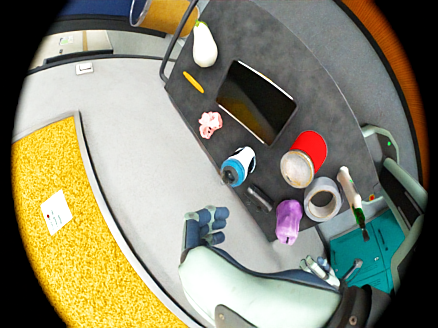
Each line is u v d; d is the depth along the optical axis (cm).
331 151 27.7
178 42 129.7
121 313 15.2
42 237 9.8
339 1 35.0
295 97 29.0
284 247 62.6
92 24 56.0
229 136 44.0
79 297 10.7
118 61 49.3
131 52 190.3
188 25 104.3
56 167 18.1
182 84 47.4
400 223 22.3
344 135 24.4
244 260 44.5
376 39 28.8
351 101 65.3
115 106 39.6
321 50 65.4
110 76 42.7
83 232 18.6
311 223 36.5
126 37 187.3
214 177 55.8
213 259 5.8
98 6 45.2
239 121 36.4
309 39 66.9
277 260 54.7
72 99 27.2
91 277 15.2
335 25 49.6
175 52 137.4
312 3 51.0
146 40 157.7
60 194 17.2
